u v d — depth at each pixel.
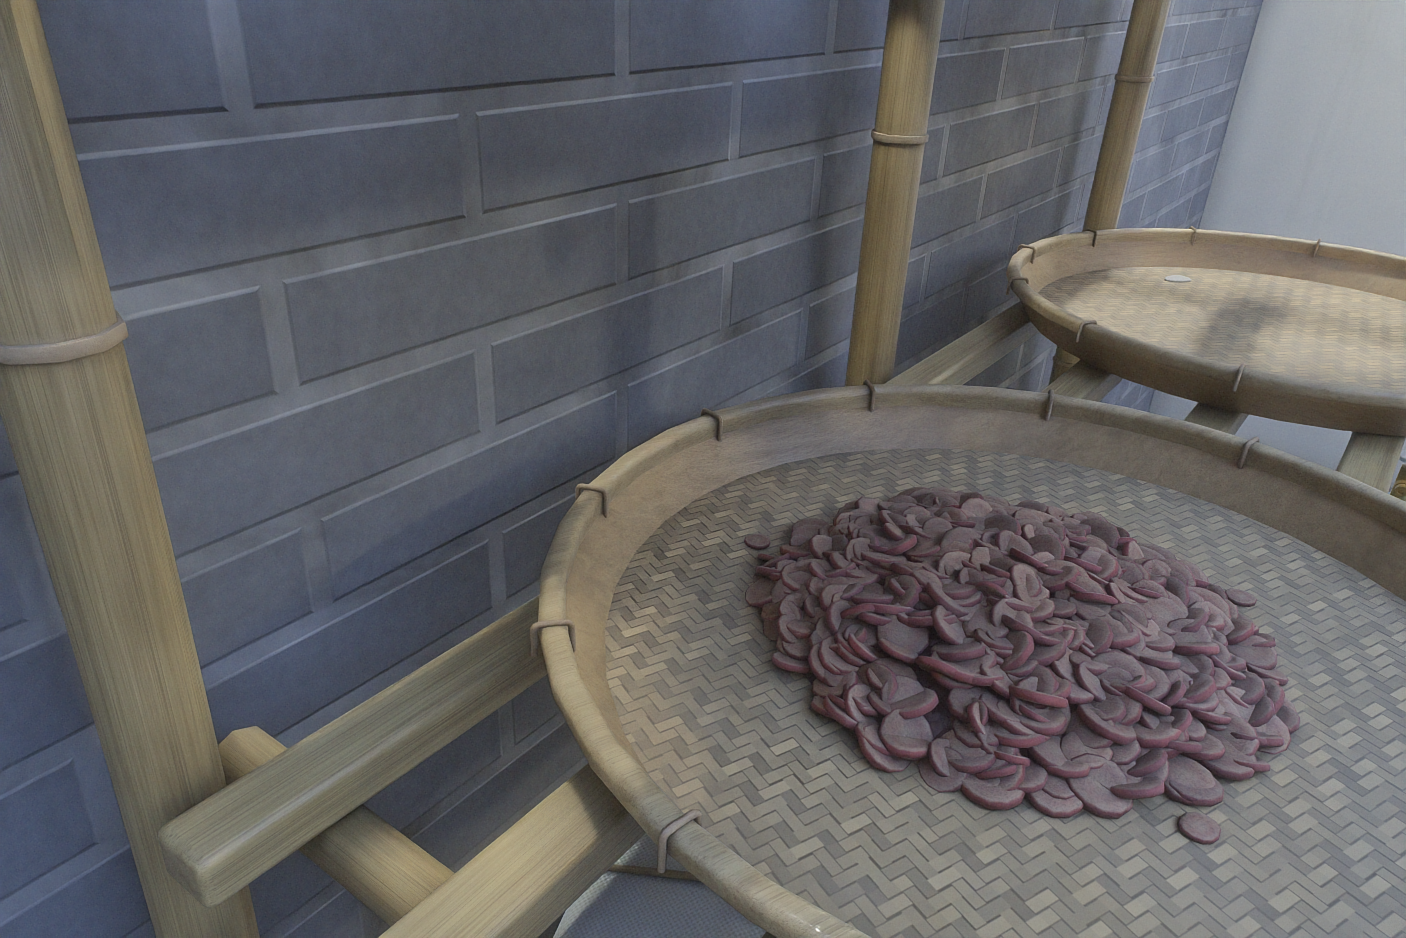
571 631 0.464
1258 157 2.087
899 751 0.440
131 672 0.399
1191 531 0.642
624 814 0.425
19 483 0.414
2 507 0.412
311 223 0.482
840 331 0.967
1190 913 0.385
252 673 0.534
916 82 0.785
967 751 0.442
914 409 0.739
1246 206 2.130
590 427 0.700
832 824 0.414
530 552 0.689
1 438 0.404
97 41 0.389
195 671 0.425
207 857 0.397
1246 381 0.793
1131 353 0.847
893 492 0.672
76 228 0.334
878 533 0.579
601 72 0.606
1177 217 1.994
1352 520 0.622
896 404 0.738
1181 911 0.385
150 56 0.405
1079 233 1.173
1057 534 0.573
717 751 0.449
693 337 0.769
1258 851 0.413
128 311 0.427
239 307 0.466
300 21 0.449
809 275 0.885
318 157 0.475
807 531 0.604
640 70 0.633
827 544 0.575
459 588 0.642
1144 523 0.649
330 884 0.631
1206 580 0.580
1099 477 0.705
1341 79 1.966
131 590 0.385
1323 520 0.633
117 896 0.511
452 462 0.604
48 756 0.460
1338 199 2.033
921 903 0.382
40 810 0.465
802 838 0.407
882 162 0.817
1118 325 1.003
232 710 0.531
